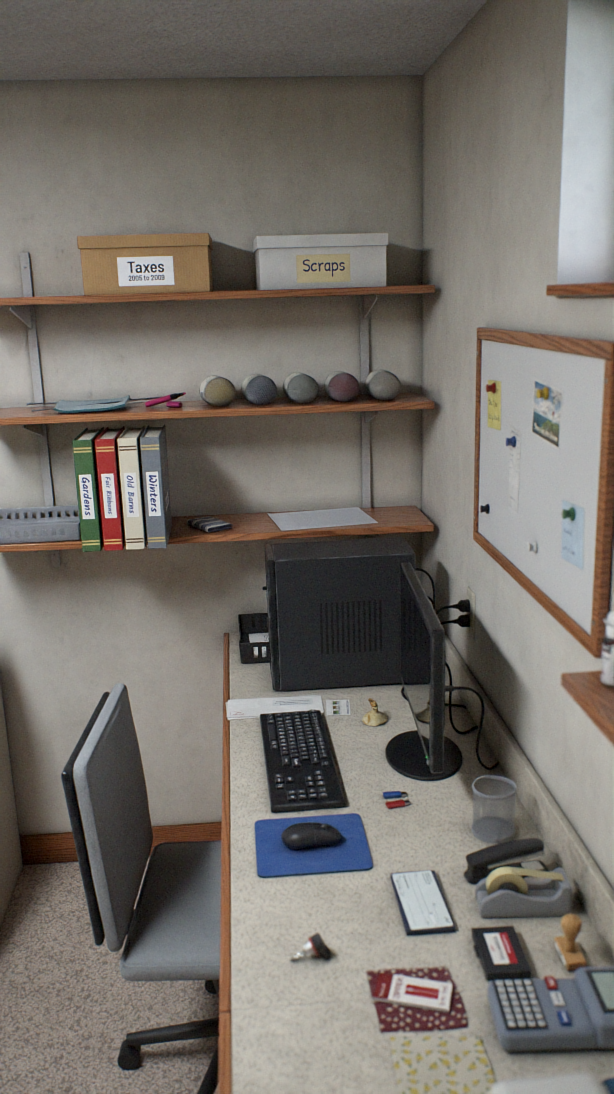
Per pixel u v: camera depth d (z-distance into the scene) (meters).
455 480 2.403
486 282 2.027
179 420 2.739
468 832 1.797
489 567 2.116
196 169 2.569
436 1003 1.356
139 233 2.599
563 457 1.565
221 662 2.941
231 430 2.758
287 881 1.663
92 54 2.245
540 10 1.610
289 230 2.629
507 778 1.796
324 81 2.539
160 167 2.560
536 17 1.631
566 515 1.522
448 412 2.444
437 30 2.128
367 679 2.469
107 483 2.381
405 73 2.534
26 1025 2.374
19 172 2.535
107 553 2.822
